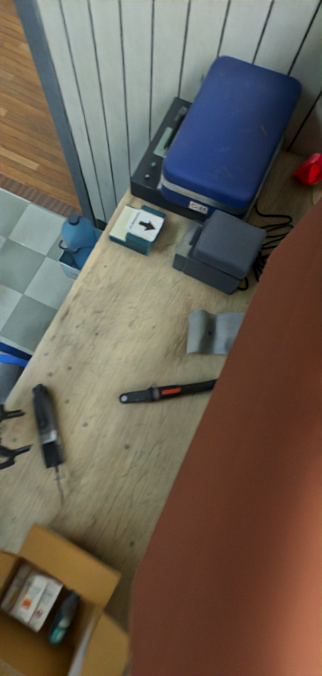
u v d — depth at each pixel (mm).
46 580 569
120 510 635
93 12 778
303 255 238
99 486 646
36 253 1766
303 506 139
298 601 127
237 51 709
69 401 687
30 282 1724
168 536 239
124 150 1116
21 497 641
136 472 653
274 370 193
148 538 623
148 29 752
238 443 192
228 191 620
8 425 675
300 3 607
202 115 659
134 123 993
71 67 929
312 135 792
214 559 160
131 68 847
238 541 152
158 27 739
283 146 846
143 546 620
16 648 526
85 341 720
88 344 718
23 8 838
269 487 153
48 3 811
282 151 843
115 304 741
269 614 131
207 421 288
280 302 238
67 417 679
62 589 597
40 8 831
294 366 177
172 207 773
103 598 507
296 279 228
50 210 1831
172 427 674
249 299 744
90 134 1124
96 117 1043
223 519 168
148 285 753
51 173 1891
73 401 687
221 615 143
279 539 139
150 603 213
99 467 655
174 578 190
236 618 138
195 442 295
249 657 129
